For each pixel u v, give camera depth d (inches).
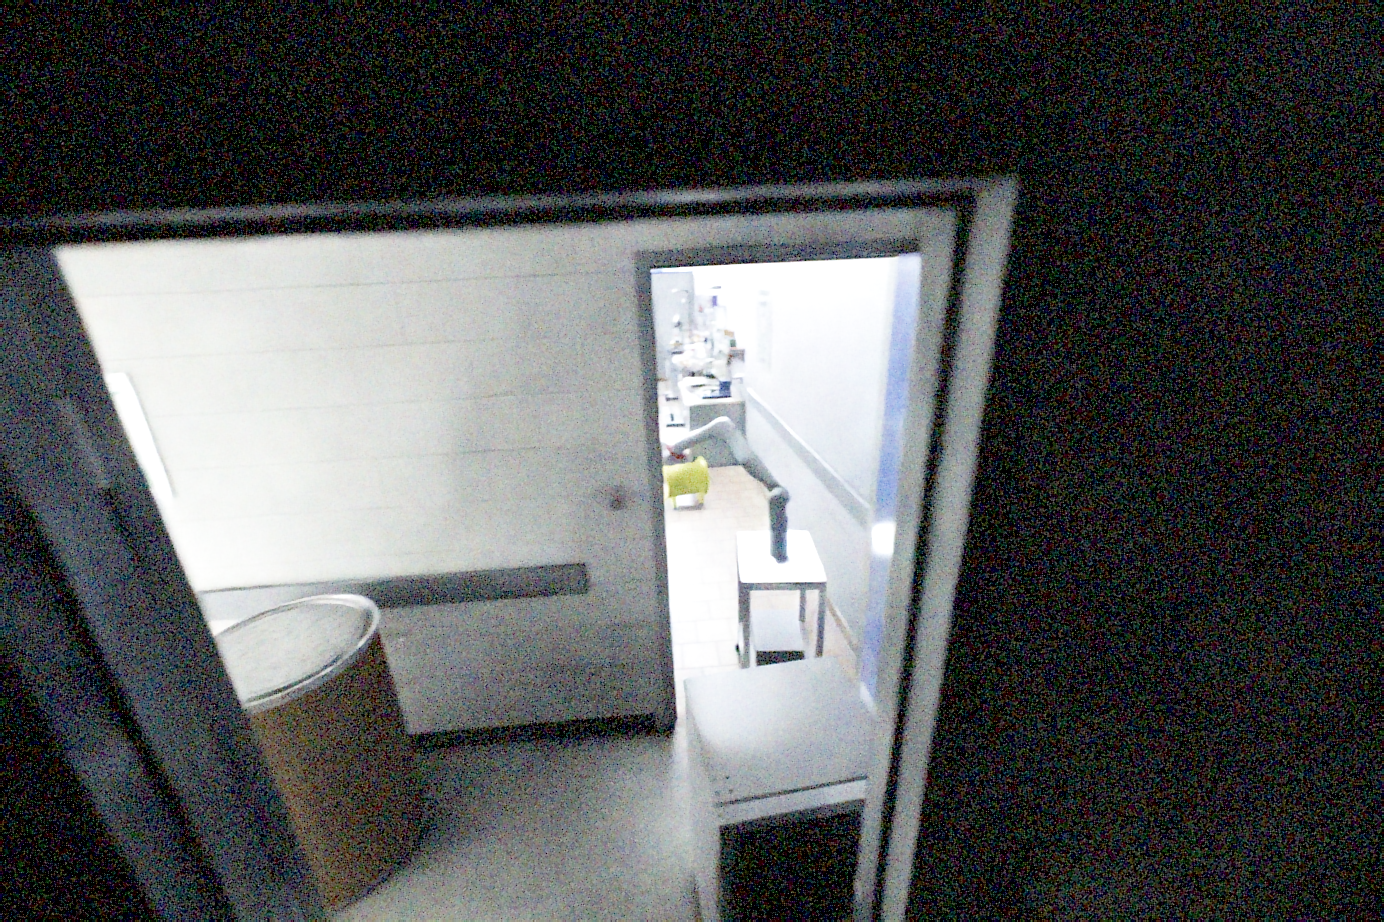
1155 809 26.11
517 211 17.15
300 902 32.40
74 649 20.99
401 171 14.67
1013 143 15.42
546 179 14.96
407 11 13.74
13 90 13.76
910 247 69.43
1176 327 17.92
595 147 14.78
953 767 23.80
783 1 14.18
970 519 19.55
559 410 74.00
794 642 96.66
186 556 77.71
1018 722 23.56
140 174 14.30
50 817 21.85
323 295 67.10
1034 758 24.38
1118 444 19.25
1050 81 15.22
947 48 14.78
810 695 57.13
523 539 80.29
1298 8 15.00
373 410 72.34
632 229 66.84
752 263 70.76
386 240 65.47
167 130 14.26
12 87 13.74
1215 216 16.78
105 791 21.80
